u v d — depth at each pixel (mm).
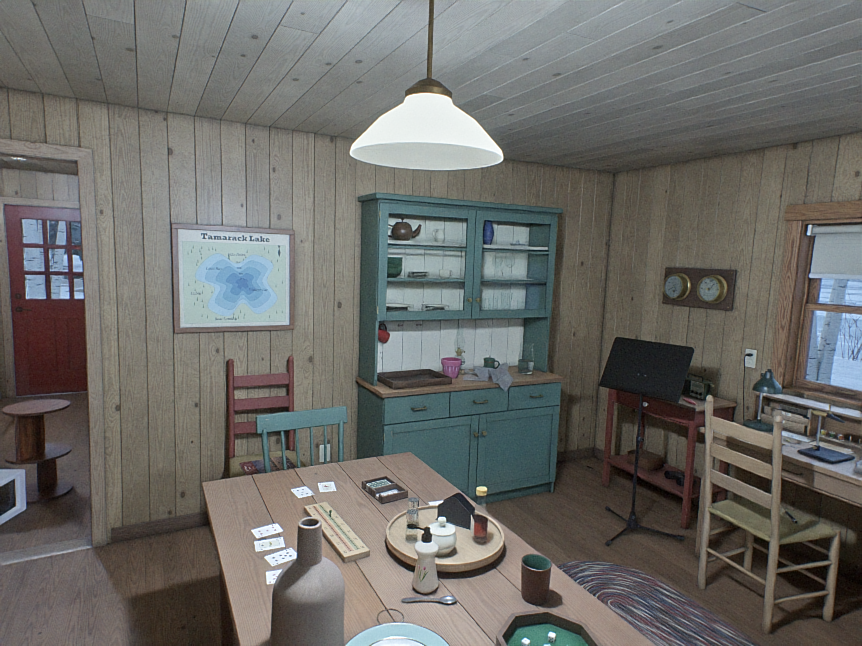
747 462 2664
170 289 3176
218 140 3193
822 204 3178
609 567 3098
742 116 2756
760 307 3515
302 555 1273
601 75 2194
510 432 3804
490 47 1938
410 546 1726
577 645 1365
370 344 3517
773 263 3441
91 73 2439
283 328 3469
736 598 2888
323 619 1247
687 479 3557
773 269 3440
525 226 4180
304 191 3443
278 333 3479
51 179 6019
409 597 1524
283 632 1244
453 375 3756
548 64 2086
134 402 3166
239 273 3323
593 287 4604
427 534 1557
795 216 3304
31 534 3288
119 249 3041
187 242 3177
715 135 3164
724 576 3081
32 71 2463
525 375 3949
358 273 3667
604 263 4625
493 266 4096
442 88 1352
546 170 4244
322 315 3592
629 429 4475
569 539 3396
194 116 3125
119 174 3000
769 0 1565
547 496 3990
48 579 2860
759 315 3522
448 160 1451
